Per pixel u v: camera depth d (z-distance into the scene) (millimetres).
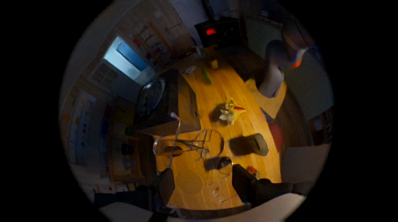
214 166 368
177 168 431
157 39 1521
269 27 454
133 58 2628
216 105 485
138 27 968
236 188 54
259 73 595
